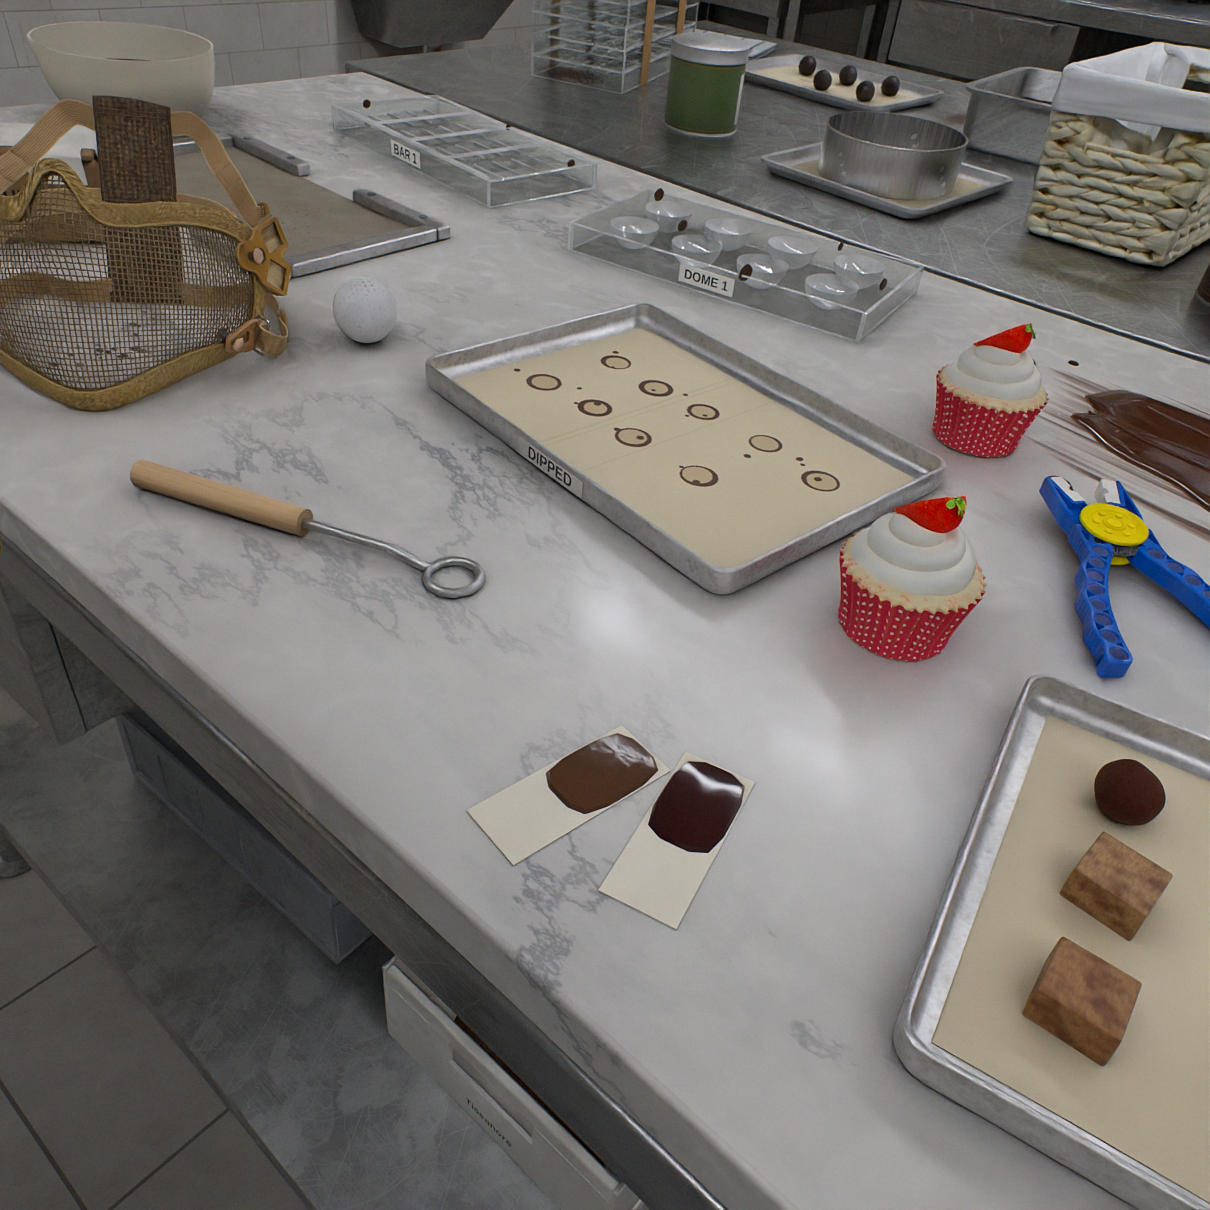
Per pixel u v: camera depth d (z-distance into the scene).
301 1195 0.937
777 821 0.401
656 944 0.353
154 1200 1.096
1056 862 0.393
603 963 0.346
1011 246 0.988
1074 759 0.438
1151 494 0.633
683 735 0.433
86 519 0.514
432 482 0.571
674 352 0.724
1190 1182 0.306
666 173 1.080
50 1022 1.233
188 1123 1.157
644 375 0.691
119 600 0.470
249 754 0.436
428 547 0.522
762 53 1.599
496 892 0.364
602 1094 0.343
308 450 0.585
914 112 1.400
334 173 0.976
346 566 0.504
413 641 0.465
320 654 0.452
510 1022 0.365
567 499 0.570
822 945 0.359
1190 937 0.372
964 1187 0.302
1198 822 0.416
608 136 1.173
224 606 0.472
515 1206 0.933
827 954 0.357
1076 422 0.701
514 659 0.461
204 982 1.073
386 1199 0.929
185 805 1.203
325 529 0.511
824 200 1.055
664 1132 0.323
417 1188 0.938
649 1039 0.326
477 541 0.530
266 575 0.492
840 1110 0.315
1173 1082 0.329
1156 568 0.545
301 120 1.102
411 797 0.394
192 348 0.613
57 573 0.509
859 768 0.428
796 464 0.615
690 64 1.173
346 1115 0.981
